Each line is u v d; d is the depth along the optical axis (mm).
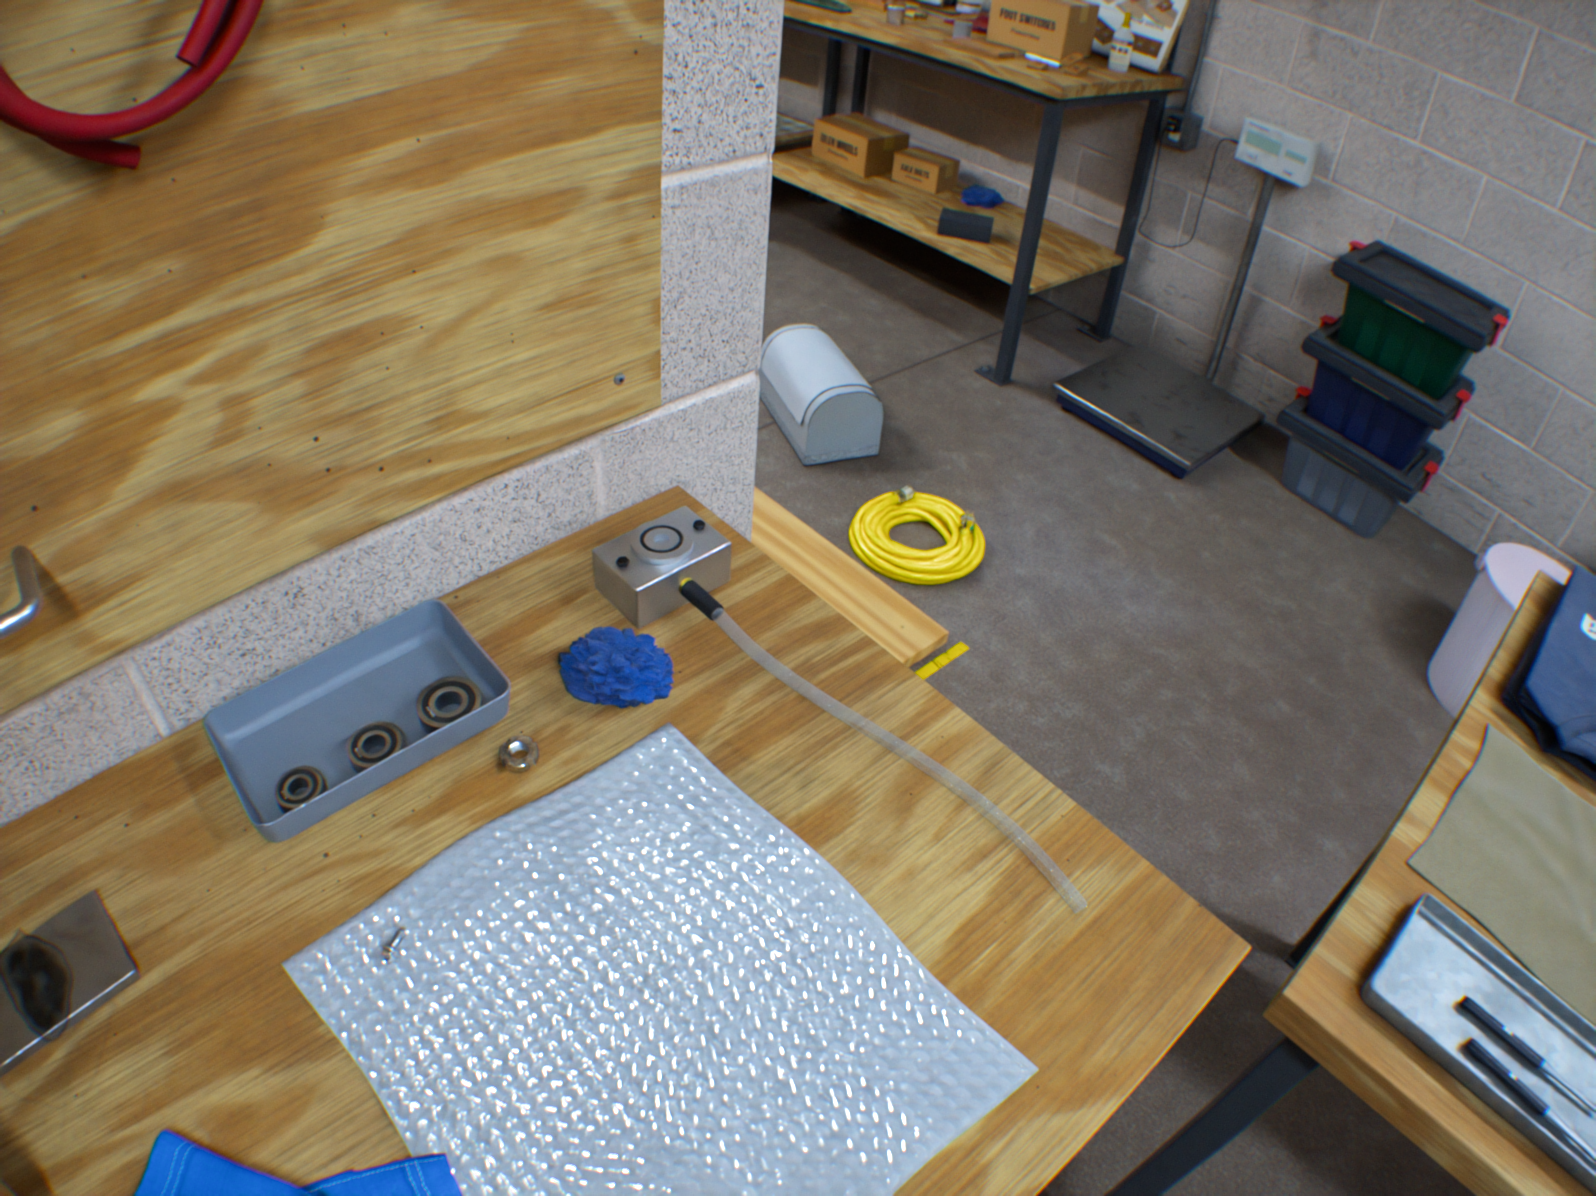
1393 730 1989
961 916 607
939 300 3237
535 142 584
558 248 646
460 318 626
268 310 526
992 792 677
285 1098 483
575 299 682
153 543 551
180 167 440
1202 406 2743
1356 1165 1312
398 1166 462
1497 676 918
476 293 623
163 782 622
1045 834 655
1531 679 858
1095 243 2992
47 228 405
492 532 791
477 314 633
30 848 568
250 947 546
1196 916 613
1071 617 2167
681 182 718
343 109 486
